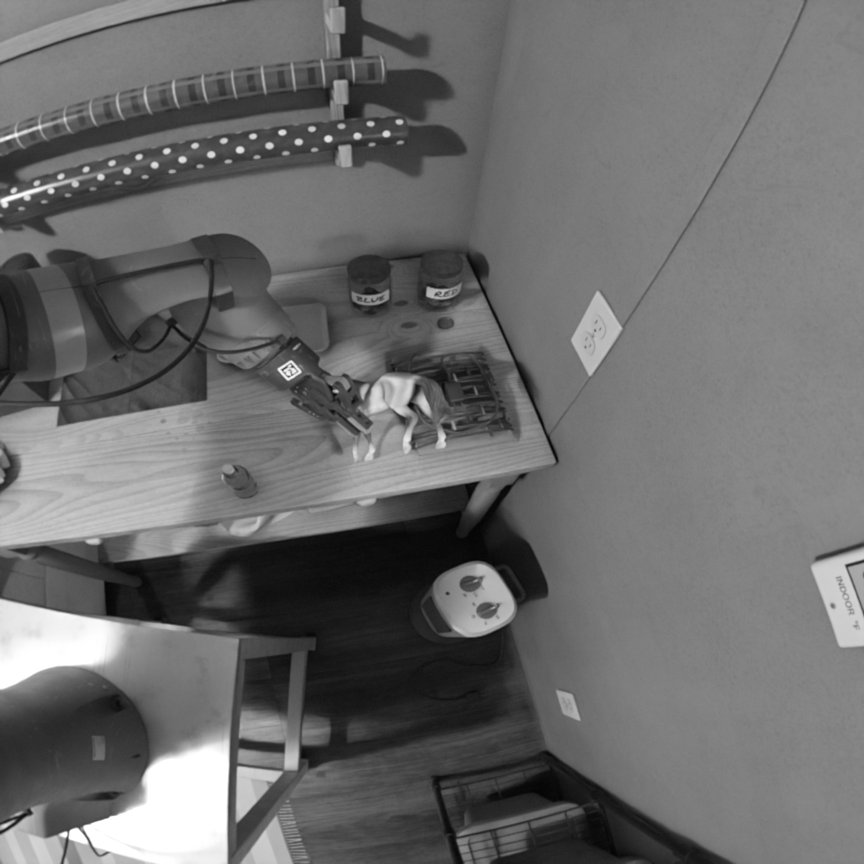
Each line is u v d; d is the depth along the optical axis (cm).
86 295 42.2
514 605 85.8
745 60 25.1
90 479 74.2
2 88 44.4
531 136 61.9
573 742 96.1
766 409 35.7
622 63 38.2
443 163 80.8
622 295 52.8
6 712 36.6
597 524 71.3
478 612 83.5
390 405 66.8
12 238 70.6
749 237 32.7
